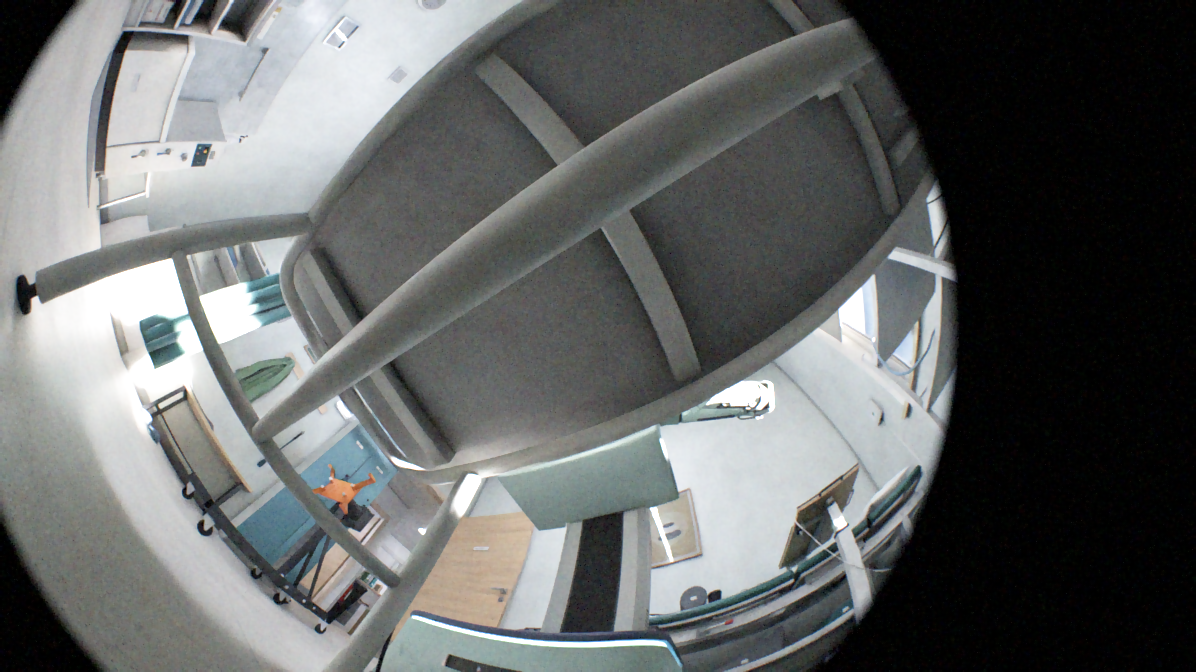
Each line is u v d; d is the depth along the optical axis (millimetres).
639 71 224
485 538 2567
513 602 1695
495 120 329
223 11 473
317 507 247
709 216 254
